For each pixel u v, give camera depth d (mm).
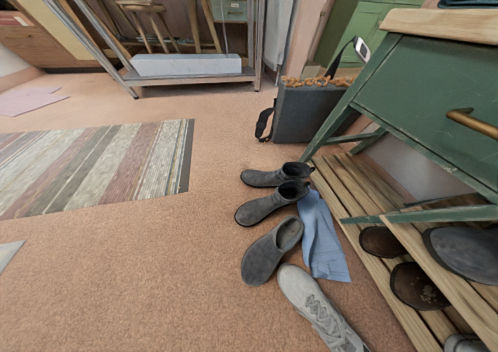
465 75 140
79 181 501
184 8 1226
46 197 456
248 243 391
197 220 428
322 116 524
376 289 334
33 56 1085
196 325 287
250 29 912
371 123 523
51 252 361
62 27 983
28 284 319
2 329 274
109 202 453
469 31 127
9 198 449
